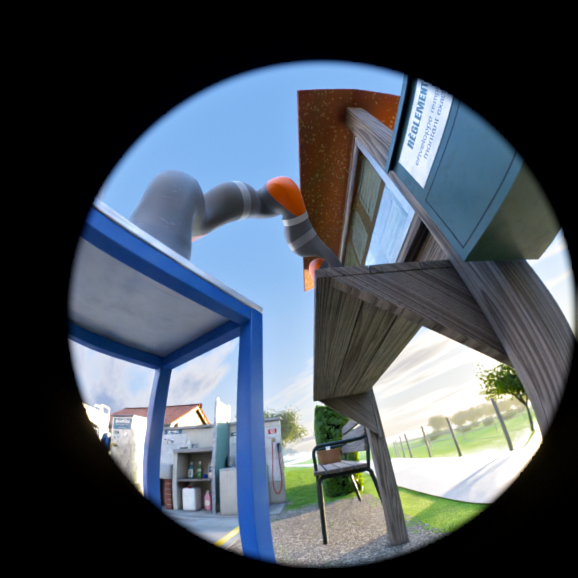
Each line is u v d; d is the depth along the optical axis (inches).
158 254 11.82
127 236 10.34
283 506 98.73
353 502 87.90
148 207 17.66
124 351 19.01
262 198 33.63
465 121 10.33
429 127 13.57
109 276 12.63
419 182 16.15
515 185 8.77
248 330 16.70
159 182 18.96
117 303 14.76
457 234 13.17
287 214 34.13
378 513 65.55
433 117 12.86
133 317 16.39
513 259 13.43
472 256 12.68
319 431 125.55
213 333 19.11
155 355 21.70
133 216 17.22
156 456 17.60
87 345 16.41
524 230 11.28
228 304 15.56
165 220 17.96
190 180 21.28
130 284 13.58
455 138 11.58
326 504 92.22
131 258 10.62
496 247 12.26
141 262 10.97
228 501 89.32
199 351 20.08
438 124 12.61
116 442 106.81
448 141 12.24
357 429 69.70
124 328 17.36
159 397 20.31
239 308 16.44
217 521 74.39
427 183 15.27
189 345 20.45
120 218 10.14
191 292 13.57
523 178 8.41
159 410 19.77
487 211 10.60
